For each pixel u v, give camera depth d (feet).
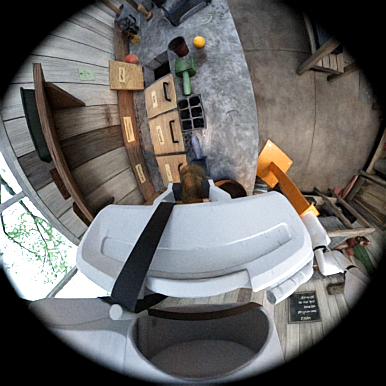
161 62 0.705
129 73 0.622
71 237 0.519
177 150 1.364
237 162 1.138
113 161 1.279
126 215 0.213
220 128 1.007
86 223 0.598
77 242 0.586
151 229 0.167
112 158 1.250
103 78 0.505
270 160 2.922
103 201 1.130
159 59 0.622
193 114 0.935
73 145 0.563
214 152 1.206
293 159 2.330
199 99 0.842
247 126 0.849
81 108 0.478
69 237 0.488
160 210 0.224
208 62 0.510
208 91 0.779
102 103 0.740
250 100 0.651
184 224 0.194
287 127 1.918
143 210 0.230
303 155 1.968
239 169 1.171
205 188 0.351
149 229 0.166
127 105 1.105
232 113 0.842
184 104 0.961
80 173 0.736
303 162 2.077
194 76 0.693
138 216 0.213
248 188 1.238
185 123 1.057
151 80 0.945
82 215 0.561
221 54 0.386
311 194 2.240
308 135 1.488
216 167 1.303
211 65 0.530
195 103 0.924
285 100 1.402
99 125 0.859
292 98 1.192
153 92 0.947
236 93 0.671
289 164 2.500
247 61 1.130
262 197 0.228
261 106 2.057
